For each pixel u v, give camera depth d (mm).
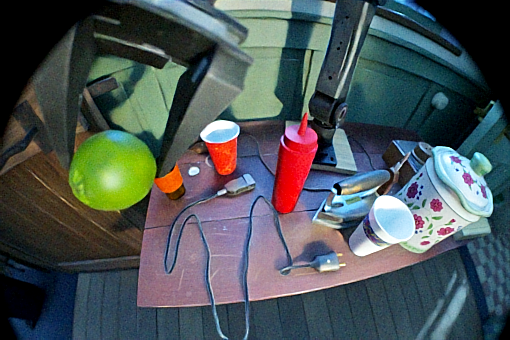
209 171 429
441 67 357
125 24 51
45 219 419
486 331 701
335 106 328
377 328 881
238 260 326
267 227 359
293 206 360
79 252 687
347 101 535
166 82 419
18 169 234
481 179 182
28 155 210
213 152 354
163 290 294
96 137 90
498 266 997
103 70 317
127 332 845
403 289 987
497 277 944
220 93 91
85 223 501
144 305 279
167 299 287
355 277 310
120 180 98
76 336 776
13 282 635
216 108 100
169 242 334
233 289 301
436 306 907
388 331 865
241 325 913
